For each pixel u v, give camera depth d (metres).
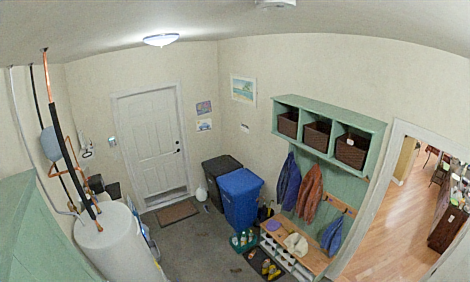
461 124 0.668
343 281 1.895
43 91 1.182
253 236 2.706
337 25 0.976
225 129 3.487
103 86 2.317
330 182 1.819
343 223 1.739
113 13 0.528
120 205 1.400
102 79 2.277
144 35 1.322
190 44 2.805
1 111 0.519
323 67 1.606
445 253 0.765
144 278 1.301
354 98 1.427
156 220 3.121
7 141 0.567
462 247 0.563
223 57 2.972
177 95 2.973
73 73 2.000
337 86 1.540
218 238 2.818
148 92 2.808
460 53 0.507
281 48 1.961
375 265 1.970
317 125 1.769
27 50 0.499
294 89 1.977
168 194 3.573
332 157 1.483
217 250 2.609
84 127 2.322
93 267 1.263
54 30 0.444
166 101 3.024
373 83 1.242
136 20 0.740
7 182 0.356
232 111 3.141
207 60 3.048
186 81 2.985
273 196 2.742
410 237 2.176
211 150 3.666
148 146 3.086
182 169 3.573
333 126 1.373
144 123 2.939
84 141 2.300
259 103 2.528
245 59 2.531
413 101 0.987
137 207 3.186
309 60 1.712
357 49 1.270
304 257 1.939
